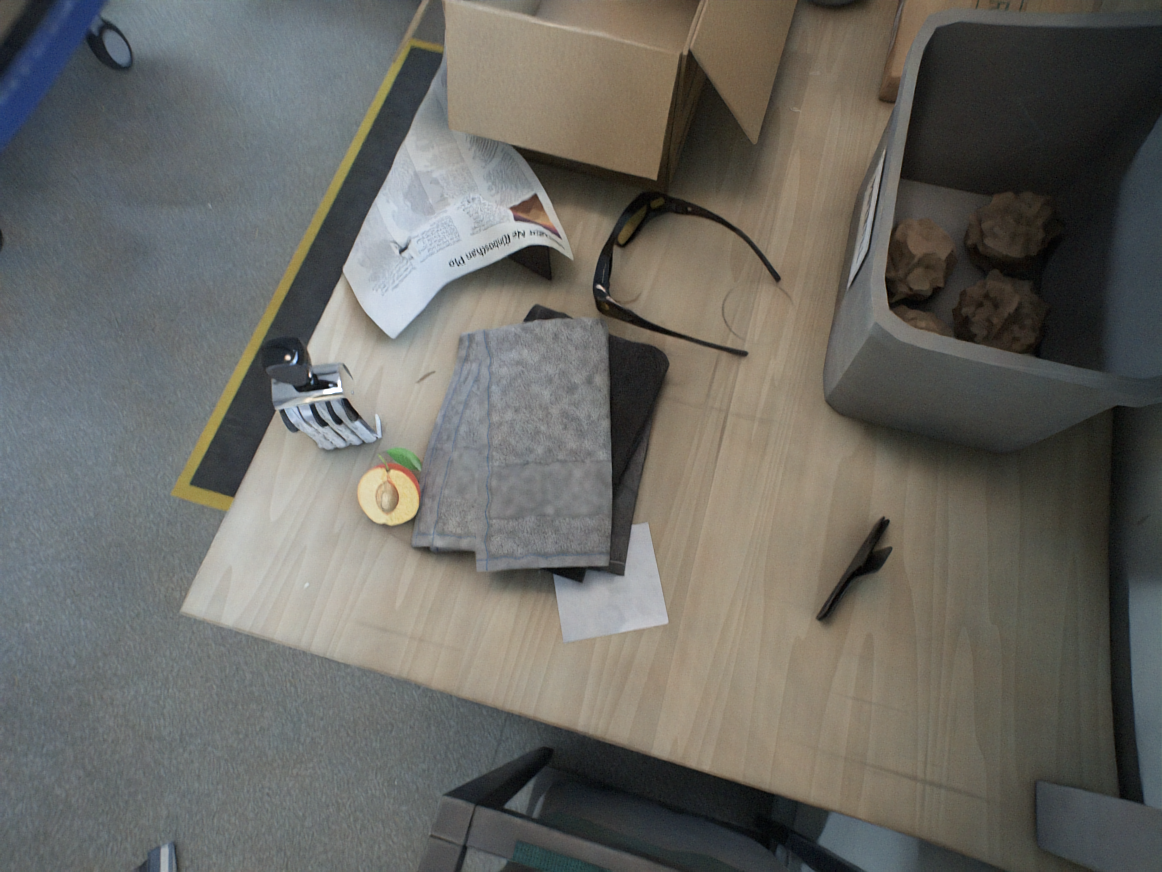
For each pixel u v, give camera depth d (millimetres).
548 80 562
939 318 617
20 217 1738
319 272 1692
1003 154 623
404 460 526
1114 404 473
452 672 515
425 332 615
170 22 1967
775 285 634
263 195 1777
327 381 489
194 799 1297
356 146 1831
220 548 546
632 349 565
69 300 1664
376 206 661
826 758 496
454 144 687
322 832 1278
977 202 660
